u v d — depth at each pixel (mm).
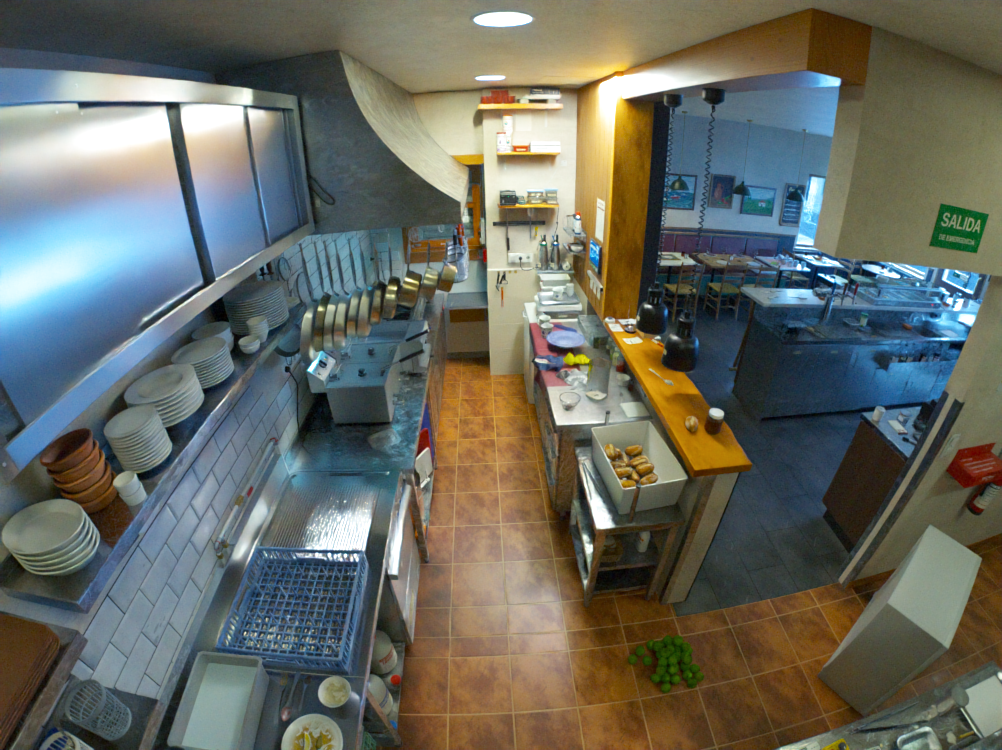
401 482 2330
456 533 3029
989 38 653
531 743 1813
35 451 541
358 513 2048
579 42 1656
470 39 1603
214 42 1110
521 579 2689
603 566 2342
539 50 1858
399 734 1848
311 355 2200
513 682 2102
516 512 3191
